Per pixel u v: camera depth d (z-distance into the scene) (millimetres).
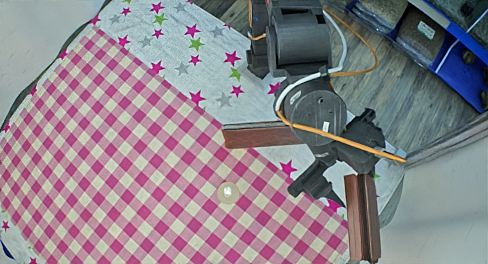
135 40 966
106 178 860
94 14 986
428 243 507
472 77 1739
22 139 892
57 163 872
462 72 1748
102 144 884
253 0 618
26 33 786
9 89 880
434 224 544
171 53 951
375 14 1706
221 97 913
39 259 801
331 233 816
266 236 818
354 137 376
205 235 821
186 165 867
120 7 1001
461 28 1487
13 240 814
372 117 471
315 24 368
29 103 922
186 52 950
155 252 811
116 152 878
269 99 910
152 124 896
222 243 816
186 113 902
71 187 854
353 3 1865
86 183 857
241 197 844
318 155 443
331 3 1918
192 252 810
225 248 812
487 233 356
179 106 908
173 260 805
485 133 494
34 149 884
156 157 873
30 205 841
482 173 482
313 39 368
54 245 812
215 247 813
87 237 819
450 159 621
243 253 808
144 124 897
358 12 1790
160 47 957
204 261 804
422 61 1726
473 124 519
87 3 925
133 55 951
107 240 818
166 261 805
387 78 1787
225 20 1890
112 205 842
